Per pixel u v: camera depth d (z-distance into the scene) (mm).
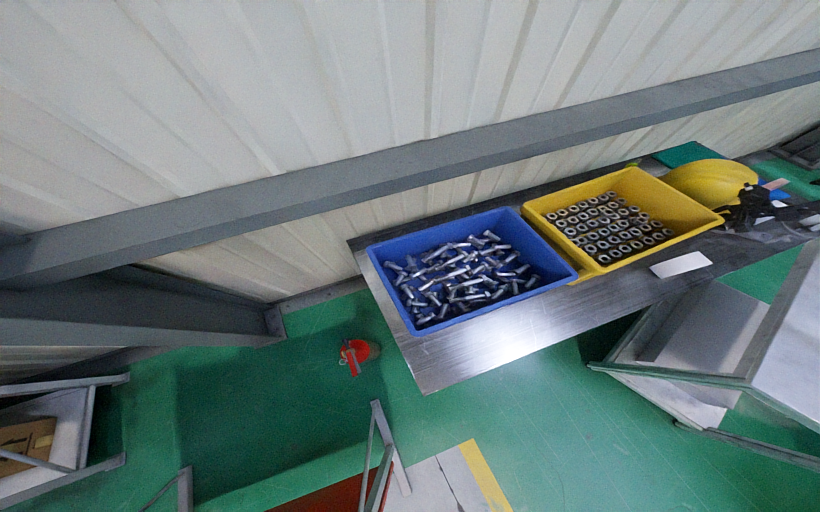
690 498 992
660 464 1048
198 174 570
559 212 739
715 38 727
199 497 1027
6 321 454
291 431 1138
